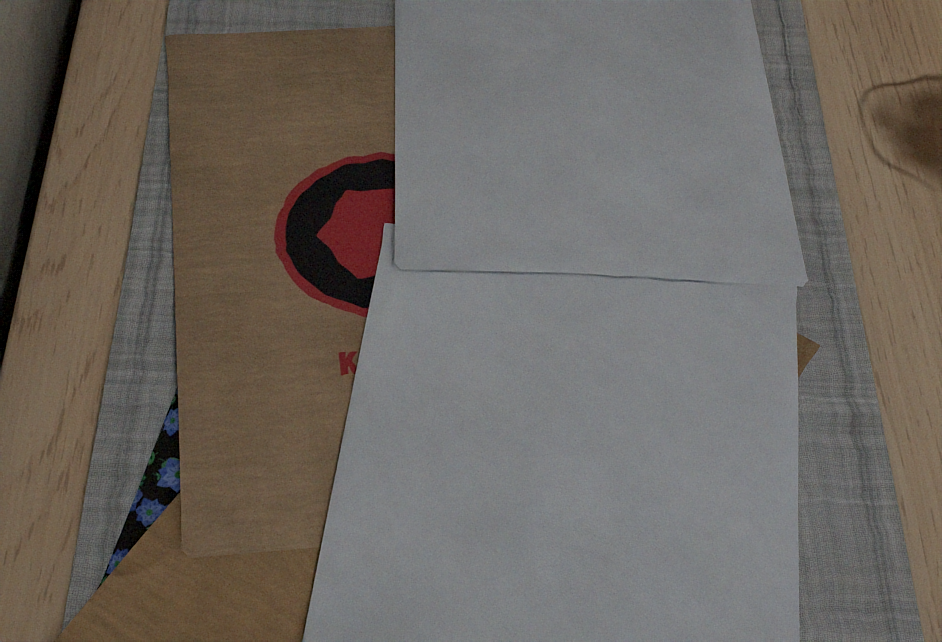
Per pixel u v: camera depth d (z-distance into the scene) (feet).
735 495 1.620
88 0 2.024
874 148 1.959
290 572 1.531
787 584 1.563
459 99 1.939
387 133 1.900
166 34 1.990
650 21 2.062
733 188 1.888
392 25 2.029
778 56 2.044
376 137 1.895
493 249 1.783
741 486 1.627
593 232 1.815
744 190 1.887
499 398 1.665
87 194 1.824
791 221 1.863
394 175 1.858
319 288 1.746
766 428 1.671
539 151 1.892
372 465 1.600
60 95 2.090
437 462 1.611
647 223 1.837
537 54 2.003
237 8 2.028
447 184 1.846
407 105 1.925
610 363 1.703
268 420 1.632
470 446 1.626
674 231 1.834
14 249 1.866
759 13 2.093
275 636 1.490
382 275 1.754
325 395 1.656
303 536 1.551
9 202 1.832
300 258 1.772
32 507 1.569
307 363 1.680
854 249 1.854
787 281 1.800
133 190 1.832
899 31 2.096
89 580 1.520
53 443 1.616
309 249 1.781
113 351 1.686
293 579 1.527
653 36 2.045
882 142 1.966
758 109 1.973
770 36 2.066
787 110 1.984
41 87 1.976
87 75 1.941
